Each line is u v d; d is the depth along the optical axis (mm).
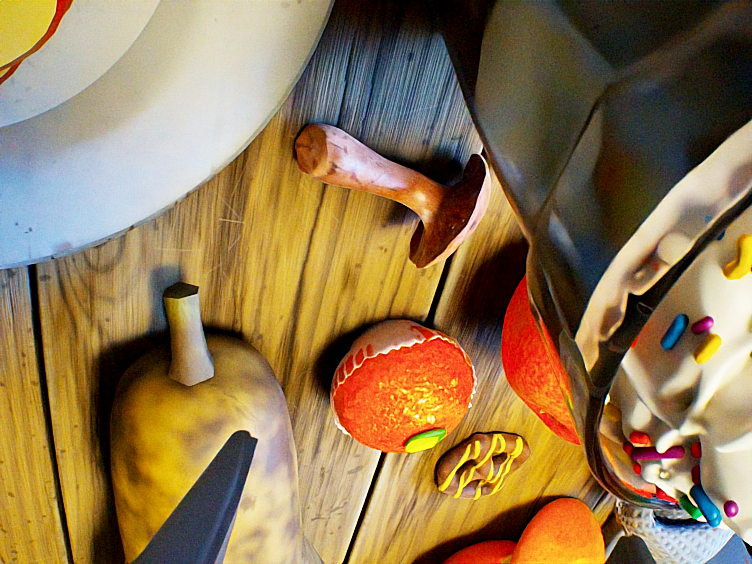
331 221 277
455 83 250
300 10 203
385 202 276
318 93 242
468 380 303
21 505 343
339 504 397
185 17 203
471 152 270
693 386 104
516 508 441
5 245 229
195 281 280
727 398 102
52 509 349
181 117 217
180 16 203
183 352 263
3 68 177
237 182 257
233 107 218
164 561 77
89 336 286
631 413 119
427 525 430
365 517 411
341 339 317
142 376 270
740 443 98
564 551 414
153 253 268
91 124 216
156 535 81
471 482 405
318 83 240
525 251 306
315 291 297
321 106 245
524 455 389
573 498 443
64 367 293
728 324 101
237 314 295
